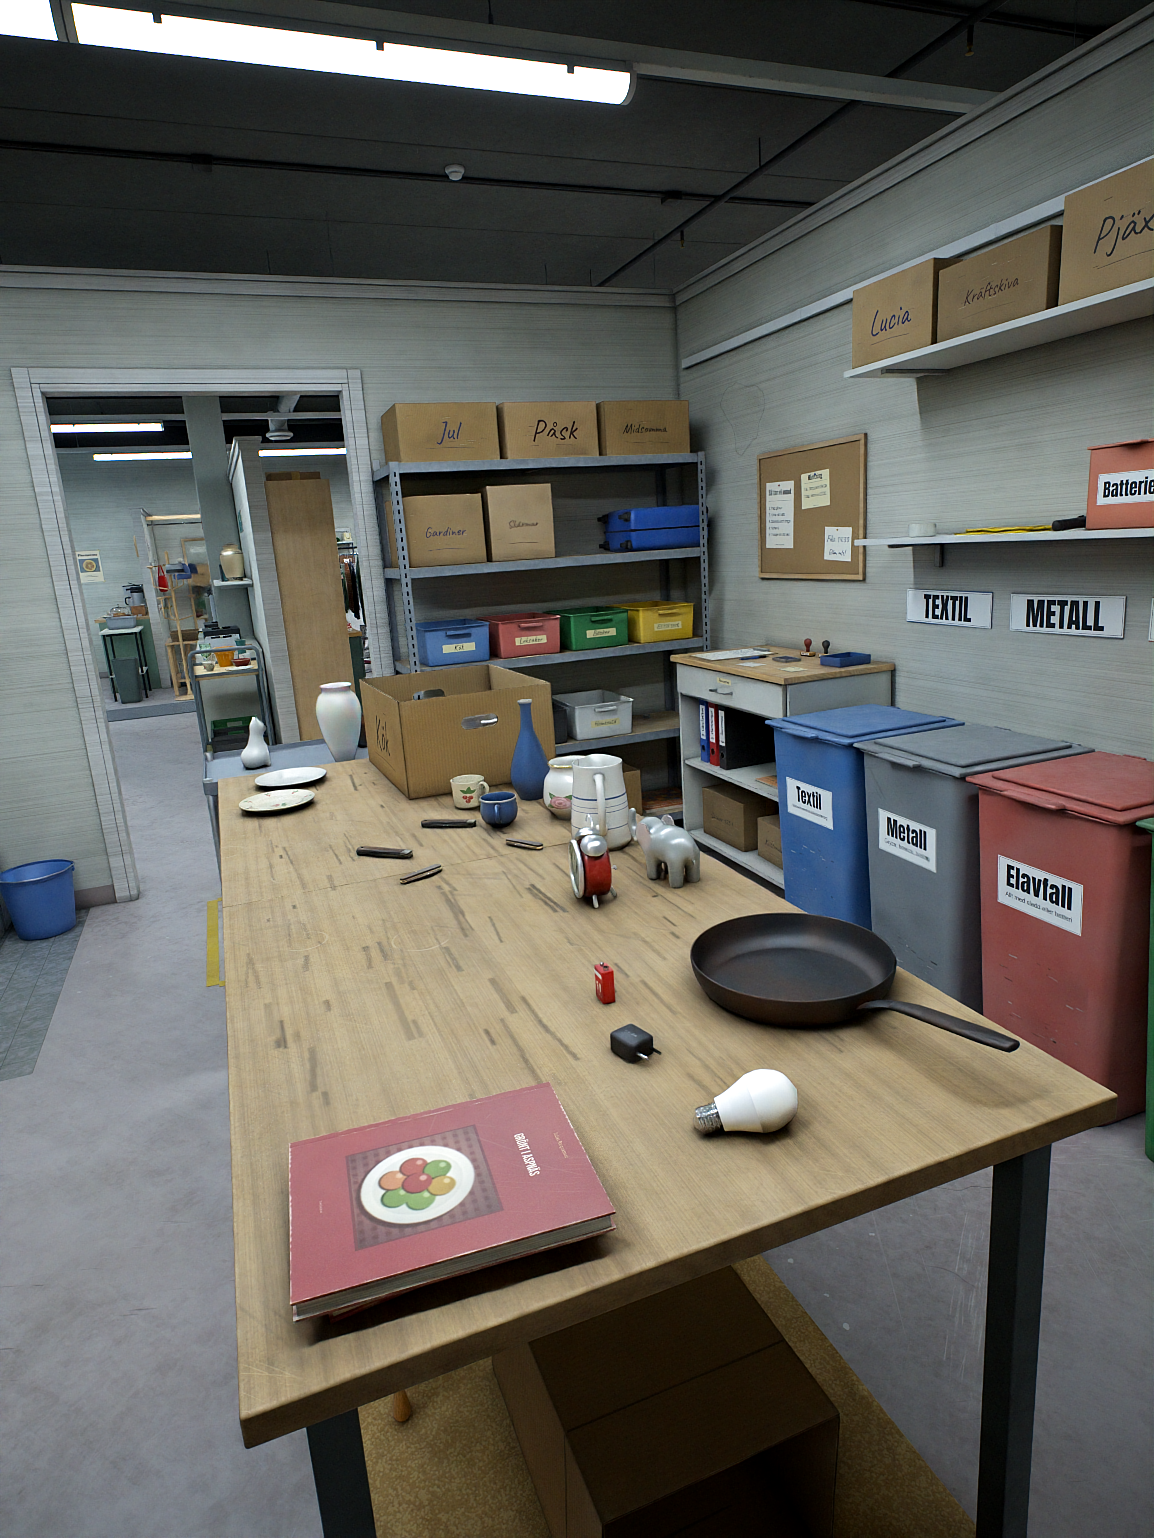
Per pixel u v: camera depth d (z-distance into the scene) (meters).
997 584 2.975
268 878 1.730
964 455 3.025
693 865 1.558
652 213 5.948
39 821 4.033
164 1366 1.757
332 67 2.482
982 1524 1.115
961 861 2.536
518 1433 1.289
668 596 4.901
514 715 2.268
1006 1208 0.996
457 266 6.793
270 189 5.164
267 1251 0.798
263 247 6.110
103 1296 1.935
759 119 4.689
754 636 4.374
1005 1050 0.906
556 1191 0.786
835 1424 1.077
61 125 4.280
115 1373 1.749
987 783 2.338
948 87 3.133
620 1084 1.006
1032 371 2.739
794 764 3.170
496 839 1.870
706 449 4.534
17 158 4.589
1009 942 2.386
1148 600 2.504
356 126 4.473
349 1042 1.129
